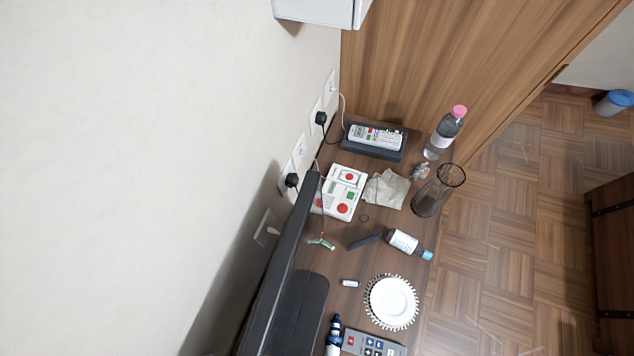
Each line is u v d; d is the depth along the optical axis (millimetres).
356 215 799
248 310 732
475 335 1307
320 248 764
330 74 767
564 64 625
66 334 239
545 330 1299
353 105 985
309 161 864
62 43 173
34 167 179
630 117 1768
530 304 1348
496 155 1724
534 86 689
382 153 846
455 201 1610
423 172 823
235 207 469
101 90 202
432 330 1328
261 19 367
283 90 507
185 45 261
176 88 266
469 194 1622
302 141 695
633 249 1219
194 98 293
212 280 471
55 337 231
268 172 563
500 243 1485
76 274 229
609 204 1396
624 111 1791
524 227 1513
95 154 212
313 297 697
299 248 435
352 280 720
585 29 560
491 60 669
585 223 1501
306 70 588
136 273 292
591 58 1666
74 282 229
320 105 755
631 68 1650
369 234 771
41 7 161
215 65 309
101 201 228
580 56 1674
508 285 1392
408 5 628
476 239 1504
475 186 1642
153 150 263
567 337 1283
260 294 438
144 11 215
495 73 693
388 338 655
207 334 522
